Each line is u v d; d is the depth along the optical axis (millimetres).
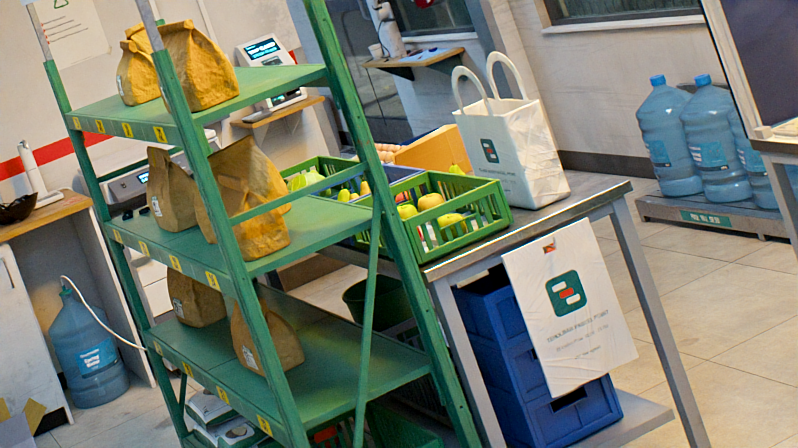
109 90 6458
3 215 5834
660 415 3555
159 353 4518
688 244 5307
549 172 3581
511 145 3566
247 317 3285
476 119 3704
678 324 4578
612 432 3548
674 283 4956
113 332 5886
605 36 6299
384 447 3890
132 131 3753
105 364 5910
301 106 6337
